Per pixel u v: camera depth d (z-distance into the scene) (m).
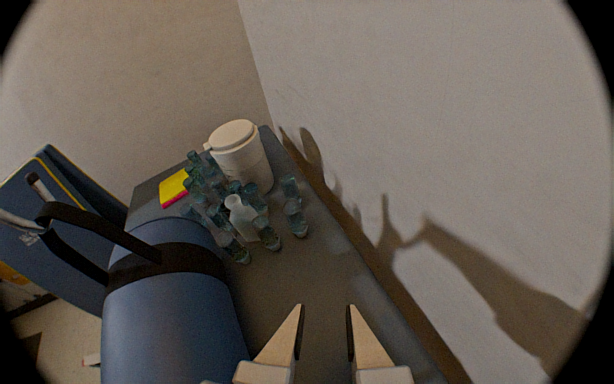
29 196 0.331
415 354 0.221
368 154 0.277
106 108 0.528
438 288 0.225
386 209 0.292
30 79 0.324
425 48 0.120
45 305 0.820
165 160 0.766
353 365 0.074
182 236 0.279
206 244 0.309
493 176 0.113
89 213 0.159
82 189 0.482
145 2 0.398
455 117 0.126
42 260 0.423
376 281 0.318
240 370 0.062
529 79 0.066
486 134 0.107
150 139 0.682
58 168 0.393
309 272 0.350
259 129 0.724
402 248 0.288
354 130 0.284
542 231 0.083
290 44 0.338
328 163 0.450
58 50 0.336
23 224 0.095
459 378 0.217
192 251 0.270
